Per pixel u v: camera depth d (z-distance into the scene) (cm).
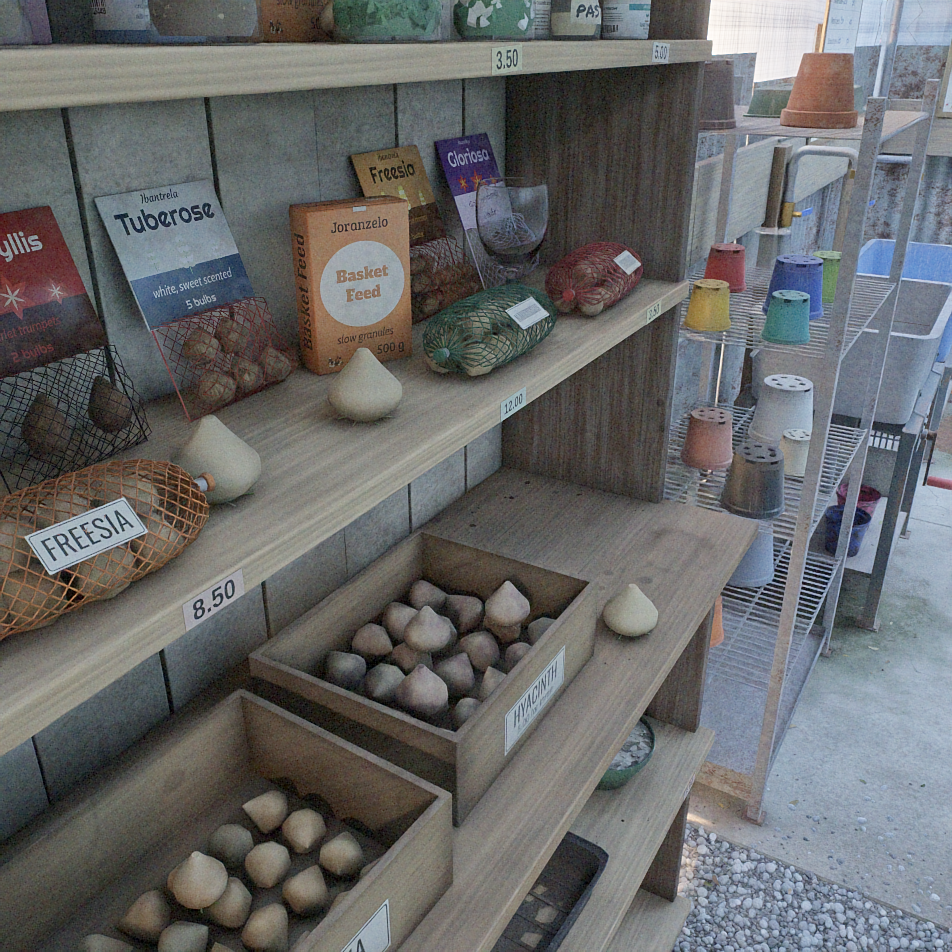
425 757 81.5
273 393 86.9
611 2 104.5
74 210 75.0
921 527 319.2
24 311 69.6
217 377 78.8
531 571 105.4
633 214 125.1
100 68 42.7
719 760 209.3
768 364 254.1
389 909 69.0
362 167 103.7
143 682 93.3
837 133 152.4
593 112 122.7
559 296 109.6
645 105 118.9
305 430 78.7
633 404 135.8
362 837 80.9
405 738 81.9
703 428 200.6
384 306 92.7
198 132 83.9
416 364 94.5
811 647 247.8
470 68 69.1
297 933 72.3
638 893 171.4
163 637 54.3
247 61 50.3
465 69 68.6
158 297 79.4
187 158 83.5
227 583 58.1
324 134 98.8
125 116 77.0
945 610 273.2
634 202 124.4
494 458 150.1
